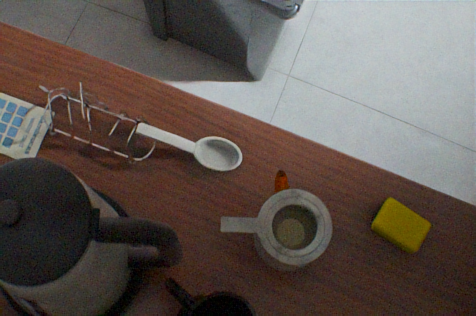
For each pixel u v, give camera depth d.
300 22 1.809
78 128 0.822
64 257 0.551
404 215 0.788
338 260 0.789
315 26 1.808
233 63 1.736
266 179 0.817
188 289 0.766
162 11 1.599
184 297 0.637
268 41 1.495
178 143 0.801
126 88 0.844
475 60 1.812
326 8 1.830
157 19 1.653
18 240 0.549
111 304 0.713
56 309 0.631
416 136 1.721
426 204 0.819
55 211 0.560
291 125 1.707
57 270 0.548
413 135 1.721
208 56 1.756
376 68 1.779
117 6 1.790
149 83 0.848
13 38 0.858
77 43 1.745
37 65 0.847
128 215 0.767
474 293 0.785
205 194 0.805
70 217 0.561
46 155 0.808
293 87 1.743
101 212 0.612
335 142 1.700
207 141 0.819
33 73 0.843
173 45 1.760
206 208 0.800
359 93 1.750
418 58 1.799
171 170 0.812
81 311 0.664
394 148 1.706
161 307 0.757
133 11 1.787
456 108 1.757
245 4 1.417
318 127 1.710
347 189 0.819
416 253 0.798
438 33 1.832
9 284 0.547
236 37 1.586
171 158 0.817
